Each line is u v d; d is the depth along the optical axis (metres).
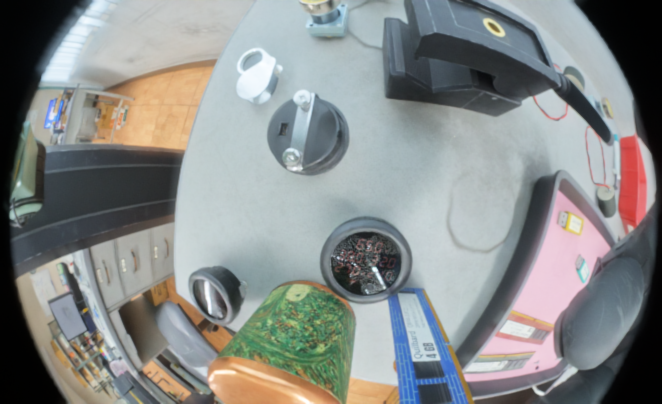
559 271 0.106
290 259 0.150
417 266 0.136
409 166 0.126
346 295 0.112
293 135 0.108
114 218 0.290
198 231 0.161
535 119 0.097
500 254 0.124
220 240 0.158
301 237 0.146
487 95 0.080
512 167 0.111
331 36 0.111
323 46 0.117
